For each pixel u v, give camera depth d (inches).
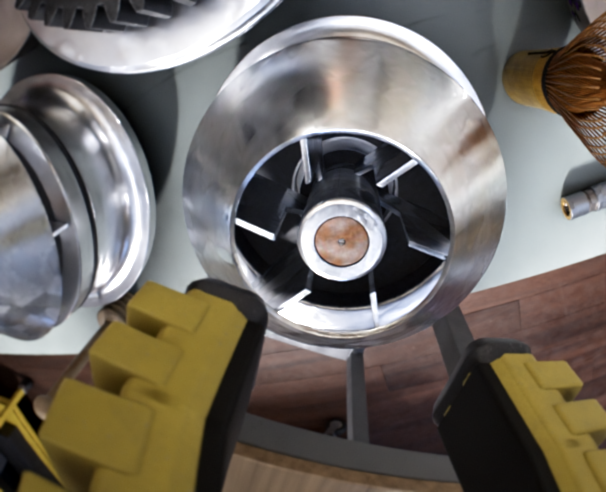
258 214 4.26
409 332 5.16
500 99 8.47
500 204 5.01
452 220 4.13
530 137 8.75
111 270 6.78
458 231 4.20
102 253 5.97
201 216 4.31
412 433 55.41
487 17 8.02
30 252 4.21
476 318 51.15
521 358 2.70
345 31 6.58
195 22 4.09
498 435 2.17
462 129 4.49
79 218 5.18
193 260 8.51
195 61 7.52
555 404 2.26
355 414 34.36
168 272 8.50
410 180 5.95
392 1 7.74
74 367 5.78
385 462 12.02
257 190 4.87
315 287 6.18
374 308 4.34
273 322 4.49
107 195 6.12
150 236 7.08
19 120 4.58
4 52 5.81
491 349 2.70
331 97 3.97
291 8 7.53
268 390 50.52
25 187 4.21
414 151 3.92
